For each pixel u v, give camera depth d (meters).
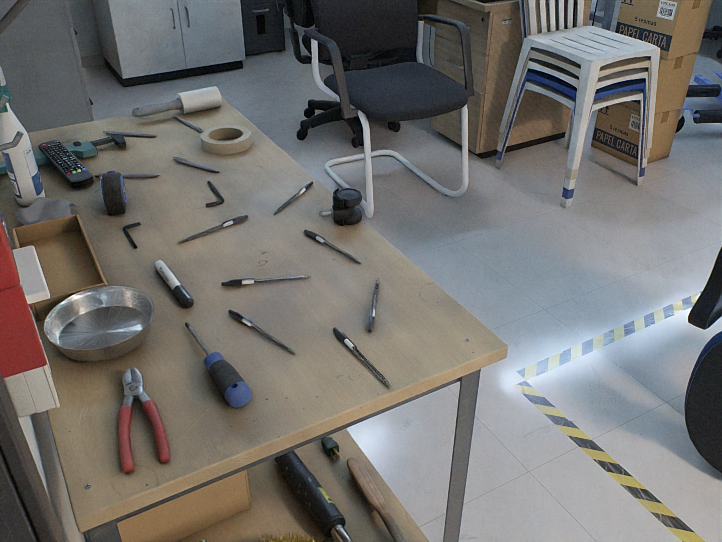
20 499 0.498
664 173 3.300
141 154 1.542
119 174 1.308
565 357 2.190
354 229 1.267
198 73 4.504
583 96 2.779
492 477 1.796
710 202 3.057
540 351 2.215
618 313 2.382
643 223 2.901
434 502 1.731
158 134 1.637
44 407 0.712
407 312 1.058
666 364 2.163
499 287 2.511
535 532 1.660
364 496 1.430
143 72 4.276
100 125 1.683
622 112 3.339
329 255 1.193
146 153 1.547
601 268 2.616
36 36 2.852
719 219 2.930
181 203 1.350
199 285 1.118
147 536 1.306
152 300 1.012
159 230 1.264
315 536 1.363
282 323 1.035
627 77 2.856
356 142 3.509
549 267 2.621
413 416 1.977
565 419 1.967
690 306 2.416
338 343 0.996
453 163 3.392
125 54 4.172
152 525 1.299
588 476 1.799
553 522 1.683
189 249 1.209
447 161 3.411
